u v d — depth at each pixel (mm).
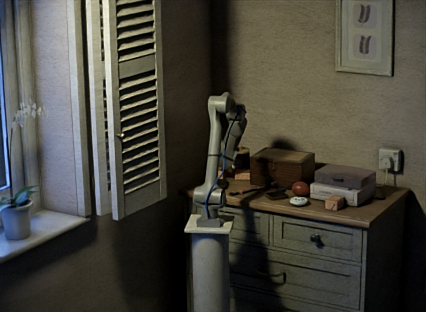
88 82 3396
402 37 3661
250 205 3663
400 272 3874
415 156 3759
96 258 3575
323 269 3584
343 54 3807
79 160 3372
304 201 3592
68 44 3269
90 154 3462
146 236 3862
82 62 3296
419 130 3722
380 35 3702
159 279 3991
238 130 3724
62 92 3335
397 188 3791
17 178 3422
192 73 4014
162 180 3563
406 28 3643
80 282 3503
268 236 3679
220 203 3420
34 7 3308
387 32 3676
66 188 3440
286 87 3993
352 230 3476
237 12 4026
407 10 3621
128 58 3283
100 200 3392
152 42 3390
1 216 3335
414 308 3929
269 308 3772
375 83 3773
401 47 3674
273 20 3945
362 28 3736
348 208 3566
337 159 3950
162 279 4013
